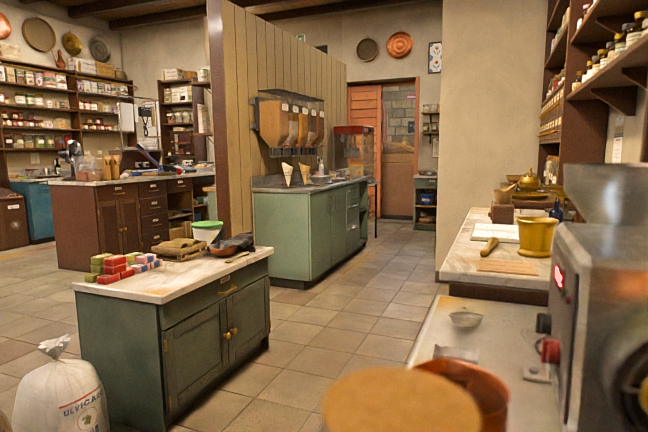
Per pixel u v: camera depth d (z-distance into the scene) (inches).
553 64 120.28
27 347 102.78
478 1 131.33
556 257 24.21
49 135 239.48
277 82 156.94
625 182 24.23
